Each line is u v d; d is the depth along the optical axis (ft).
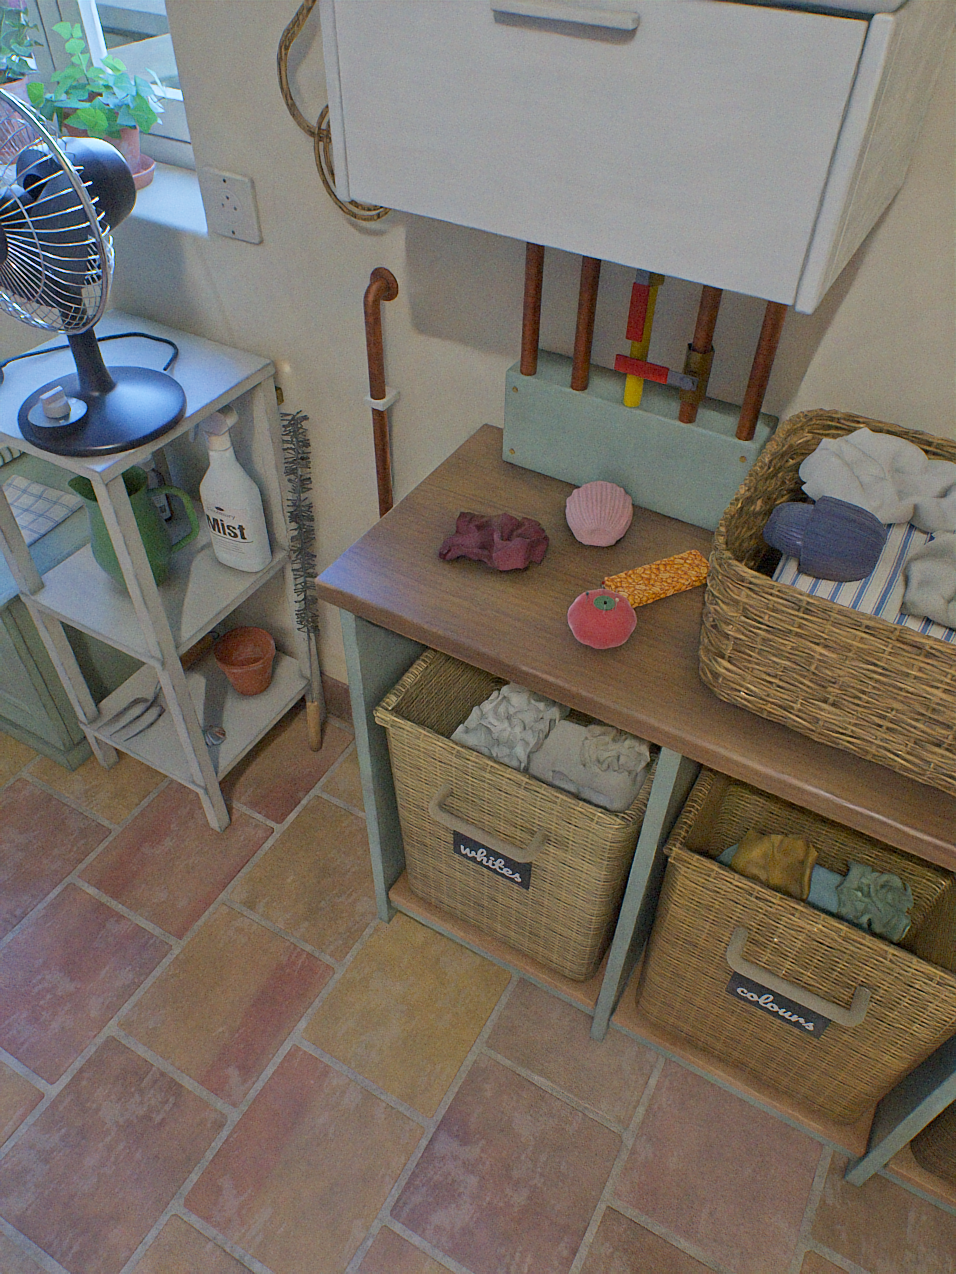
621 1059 4.591
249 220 3.893
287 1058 4.557
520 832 3.811
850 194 1.880
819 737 2.692
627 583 3.139
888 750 2.582
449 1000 4.784
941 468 2.747
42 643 5.176
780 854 4.157
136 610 4.224
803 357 3.096
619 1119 4.390
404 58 2.124
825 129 1.789
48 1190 4.120
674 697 2.831
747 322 3.118
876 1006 3.314
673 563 3.222
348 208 3.641
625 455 3.411
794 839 4.132
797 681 2.576
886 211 2.704
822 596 2.539
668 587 3.134
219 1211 4.078
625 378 3.427
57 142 3.282
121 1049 4.568
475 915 4.575
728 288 2.077
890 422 3.084
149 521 4.508
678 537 3.406
